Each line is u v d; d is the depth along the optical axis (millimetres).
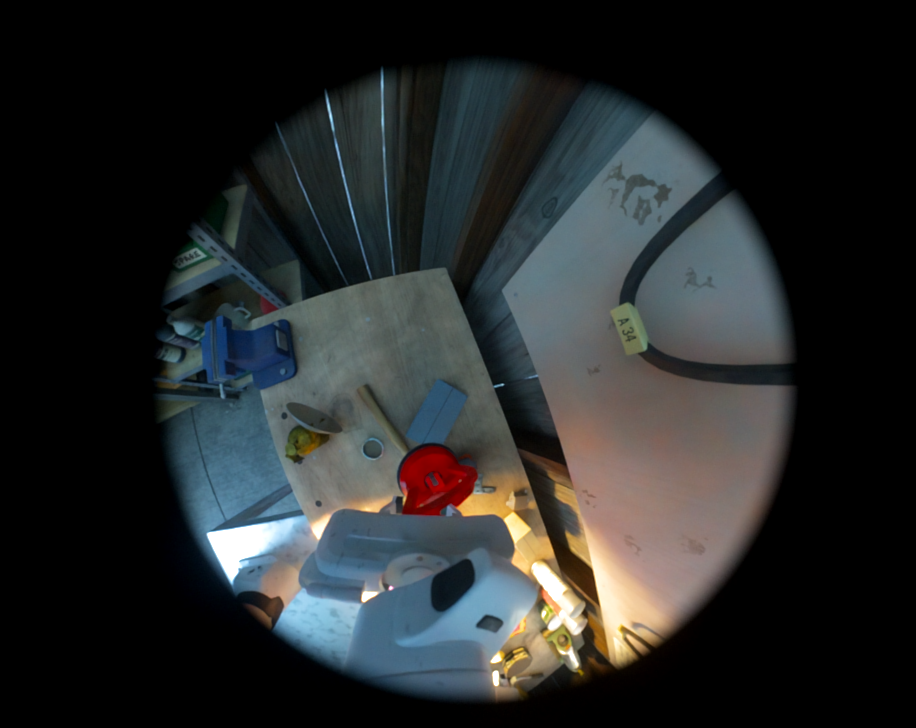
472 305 657
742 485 71
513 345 515
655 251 79
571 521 503
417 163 488
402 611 58
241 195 257
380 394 416
